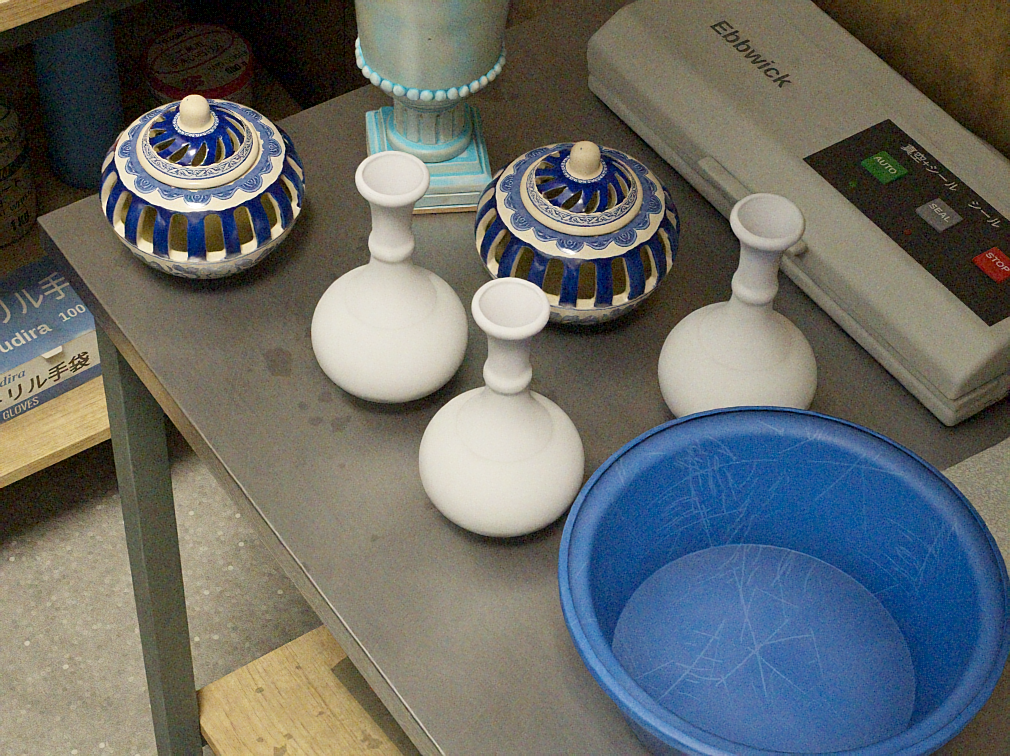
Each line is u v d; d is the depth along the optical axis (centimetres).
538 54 149.7
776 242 113.4
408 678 113.4
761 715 112.4
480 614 116.5
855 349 131.5
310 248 135.4
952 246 128.0
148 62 231.4
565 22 152.3
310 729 181.5
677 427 115.1
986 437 127.0
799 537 119.3
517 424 114.6
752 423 115.6
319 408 126.2
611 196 134.6
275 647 215.7
